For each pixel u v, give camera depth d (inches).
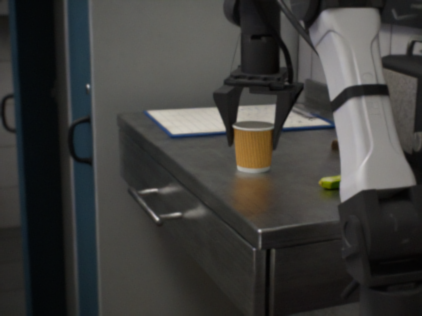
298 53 65.60
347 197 29.69
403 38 50.90
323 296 35.36
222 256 37.75
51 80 77.85
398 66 43.63
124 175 56.48
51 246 79.66
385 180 29.01
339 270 35.42
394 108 43.95
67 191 82.91
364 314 29.04
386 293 28.20
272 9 40.97
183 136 50.23
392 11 47.54
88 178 63.74
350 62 30.29
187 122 53.98
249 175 41.64
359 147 29.32
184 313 66.42
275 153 46.57
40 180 75.76
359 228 28.50
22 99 70.38
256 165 41.93
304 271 34.61
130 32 59.00
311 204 36.89
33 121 73.31
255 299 34.51
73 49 65.68
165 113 56.96
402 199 29.42
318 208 36.31
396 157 29.48
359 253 28.25
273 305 34.33
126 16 58.60
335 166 43.90
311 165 44.00
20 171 71.37
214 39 61.99
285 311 34.66
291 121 55.14
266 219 34.59
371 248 28.12
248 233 34.28
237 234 35.71
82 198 67.22
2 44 136.58
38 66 74.10
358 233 28.42
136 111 60.60
